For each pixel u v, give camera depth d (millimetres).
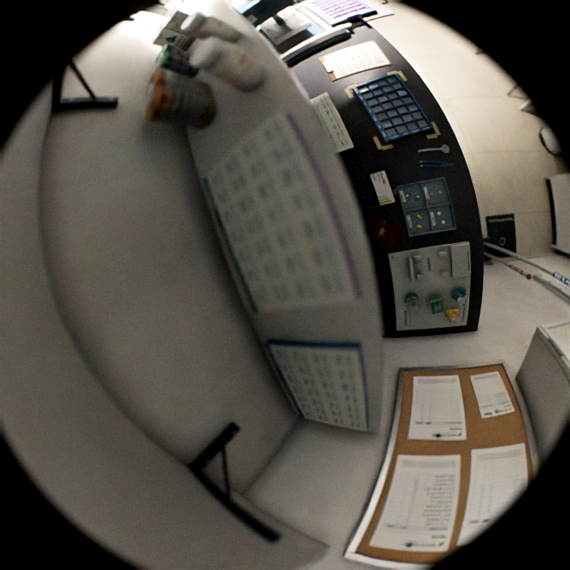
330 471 255
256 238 228
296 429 404
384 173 399
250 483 254
